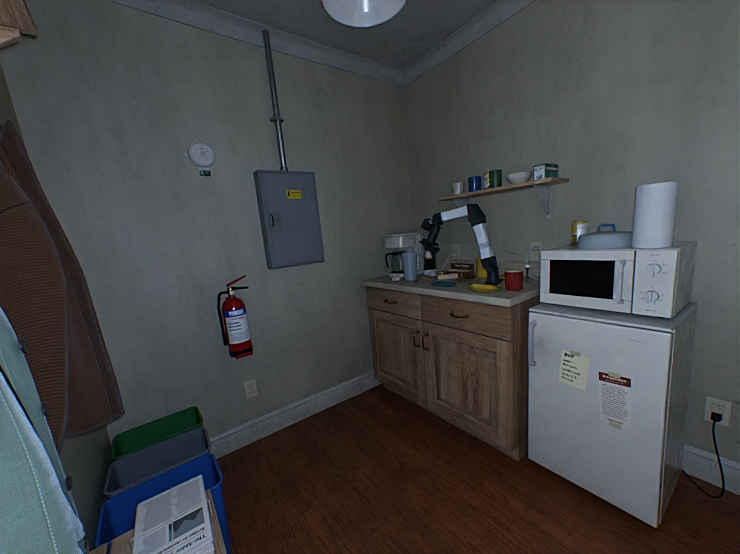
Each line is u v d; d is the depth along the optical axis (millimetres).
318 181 2071
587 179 1567
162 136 1540
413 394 2087
